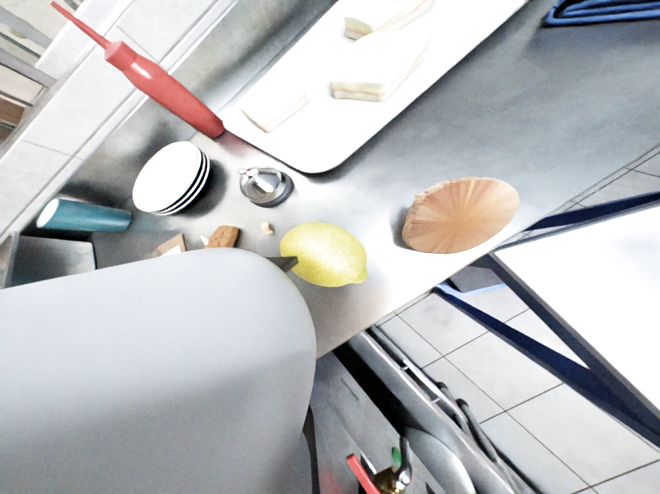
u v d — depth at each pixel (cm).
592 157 13.3
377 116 21.0
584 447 58.8
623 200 28.7
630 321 16.6
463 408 68.3
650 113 12.8
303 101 25.7
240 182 20.6
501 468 49.0
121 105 29.4
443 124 18.2
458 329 78.7
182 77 29.5
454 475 37.9
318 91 26.2
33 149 28.0
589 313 17.6
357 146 18.8
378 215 18.0
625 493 54.0
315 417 25.3
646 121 12.7
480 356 73.7
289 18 30.9
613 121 13.4
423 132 18.7
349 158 21.3
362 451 25.5
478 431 59.2
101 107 28.4
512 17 18.7
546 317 20.8
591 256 18.6
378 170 19.4
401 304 15.1
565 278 18.8
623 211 21.2
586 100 14.4
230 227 23.5
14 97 78.7
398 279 15.7
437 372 77.2
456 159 16.8
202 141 35.3
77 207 30.2
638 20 14.6
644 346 15.9
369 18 22.4
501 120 16.3
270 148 24.3
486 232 12.7
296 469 19.2
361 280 13.3
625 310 16.8
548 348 30.3
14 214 33.0
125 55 20.6
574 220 36.9
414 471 28.1
